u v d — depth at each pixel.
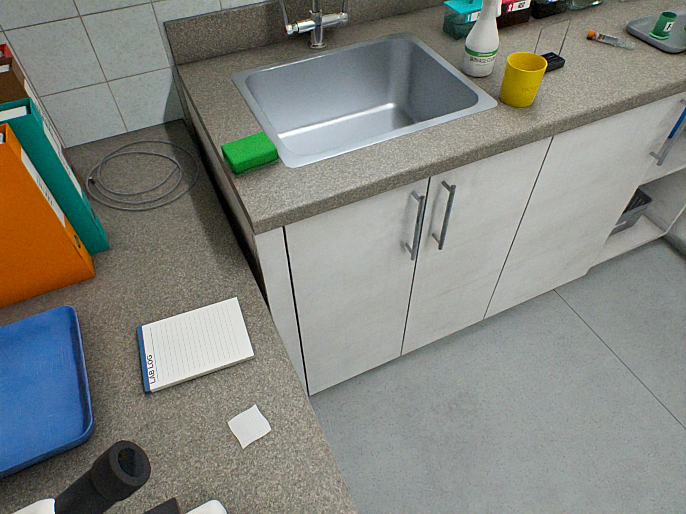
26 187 0.763
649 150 1.308
